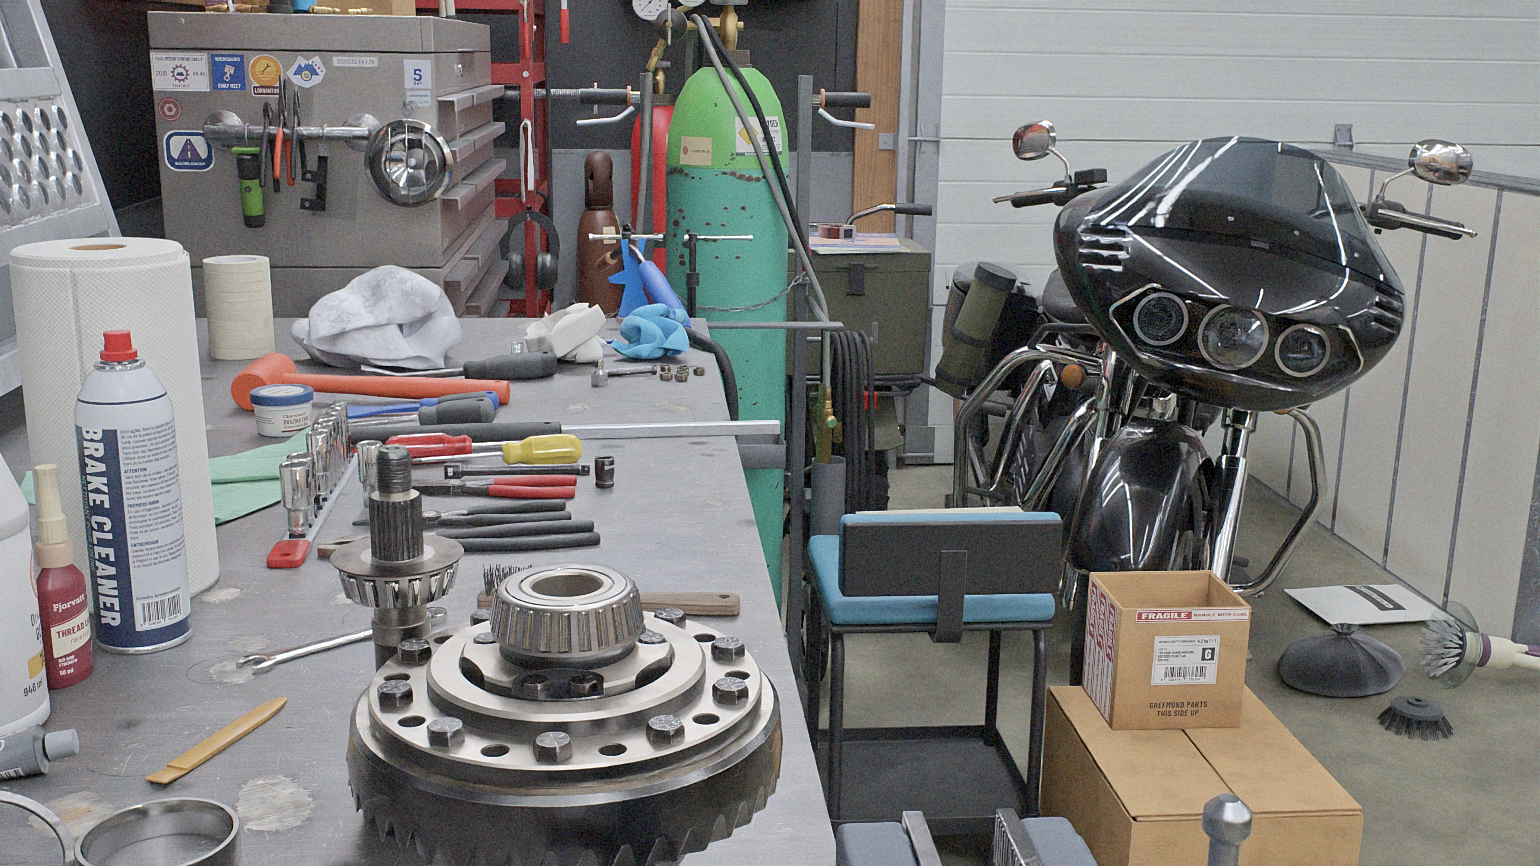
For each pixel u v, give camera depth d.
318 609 1.182
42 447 1.139
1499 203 3.458
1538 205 3.310
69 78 2.589
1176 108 4.750
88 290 1.102
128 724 0.978
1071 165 4.765
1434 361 3.747
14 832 0.843
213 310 2.092
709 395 1.935
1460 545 3.633
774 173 2.750
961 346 3.410
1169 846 2.110
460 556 0.827
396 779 0.668
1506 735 3.050
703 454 1.653
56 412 1.125
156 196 3.051
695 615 1.183
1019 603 2.355
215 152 2.711
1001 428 4.963
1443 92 4.814
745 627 1.160
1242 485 2.837
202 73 2.676
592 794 0.650
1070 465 3.431
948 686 3.241
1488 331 3.508
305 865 0.814
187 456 1.180
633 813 0.655
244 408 1.807
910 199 4.808
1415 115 4.824
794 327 2.613
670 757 0.669
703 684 0.734
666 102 4.537
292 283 2.781
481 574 1.267
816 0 4.656
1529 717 3.135
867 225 4.804
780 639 1.138
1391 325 2.599
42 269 1.098
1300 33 4.727
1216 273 2.505
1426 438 3.788
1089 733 2.348
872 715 3.093
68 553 1.021
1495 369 3.480
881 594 2.283
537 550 1.329
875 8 4.639
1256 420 2.862
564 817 0.647
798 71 4.704
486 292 3.337
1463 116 4.839
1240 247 2.532
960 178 4.743
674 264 2.801
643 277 2.354
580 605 0.706
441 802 0.655
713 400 1.907
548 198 3.953
